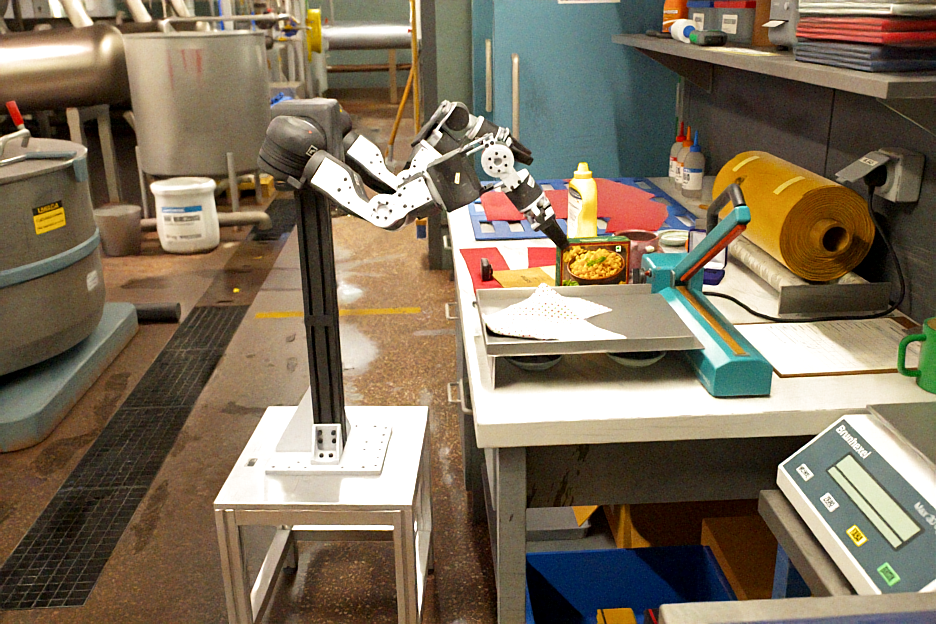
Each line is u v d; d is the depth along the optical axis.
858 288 1.552
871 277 1.682
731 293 1.684
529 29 2.801
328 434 1.913
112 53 5.945
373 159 1.862
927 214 1.487
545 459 1.277
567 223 2.233
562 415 1.204
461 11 4.440
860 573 0.991
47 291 3.147
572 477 1.289
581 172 1.969
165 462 2.884
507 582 1.290
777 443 1.287
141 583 2.281
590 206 1.961
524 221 2.225
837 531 1.057
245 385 3.456
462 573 2.296
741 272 1.811
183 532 2.498
